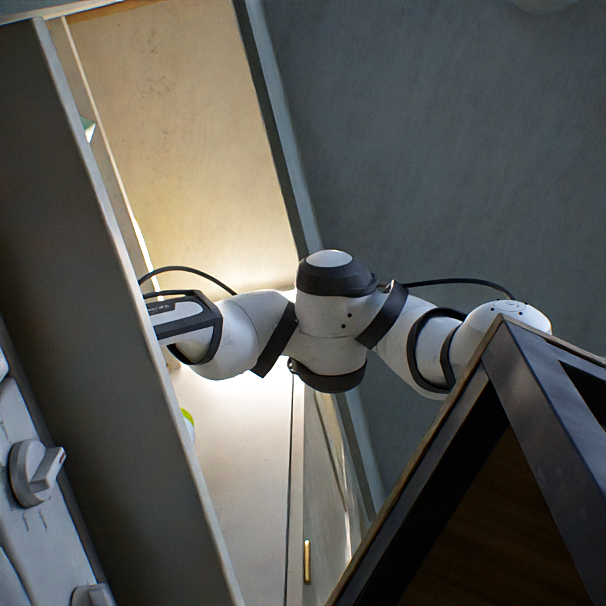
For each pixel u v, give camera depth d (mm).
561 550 686
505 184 2863
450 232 2925
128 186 1802
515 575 695
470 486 665
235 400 1424
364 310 1217
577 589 699
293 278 1875
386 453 3252
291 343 1254
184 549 772
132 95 1733
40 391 714
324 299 1208
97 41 1696
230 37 1690
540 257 2957
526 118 2783
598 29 2685
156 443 732
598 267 2969
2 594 487
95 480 746
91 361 704
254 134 1759
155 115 1747
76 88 1418
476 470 622
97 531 765
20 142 638
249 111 1742
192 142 1766
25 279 678
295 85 2748
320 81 2743
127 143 1768
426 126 2793
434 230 2923
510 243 2938
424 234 2928
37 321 691
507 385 561
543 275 2981
